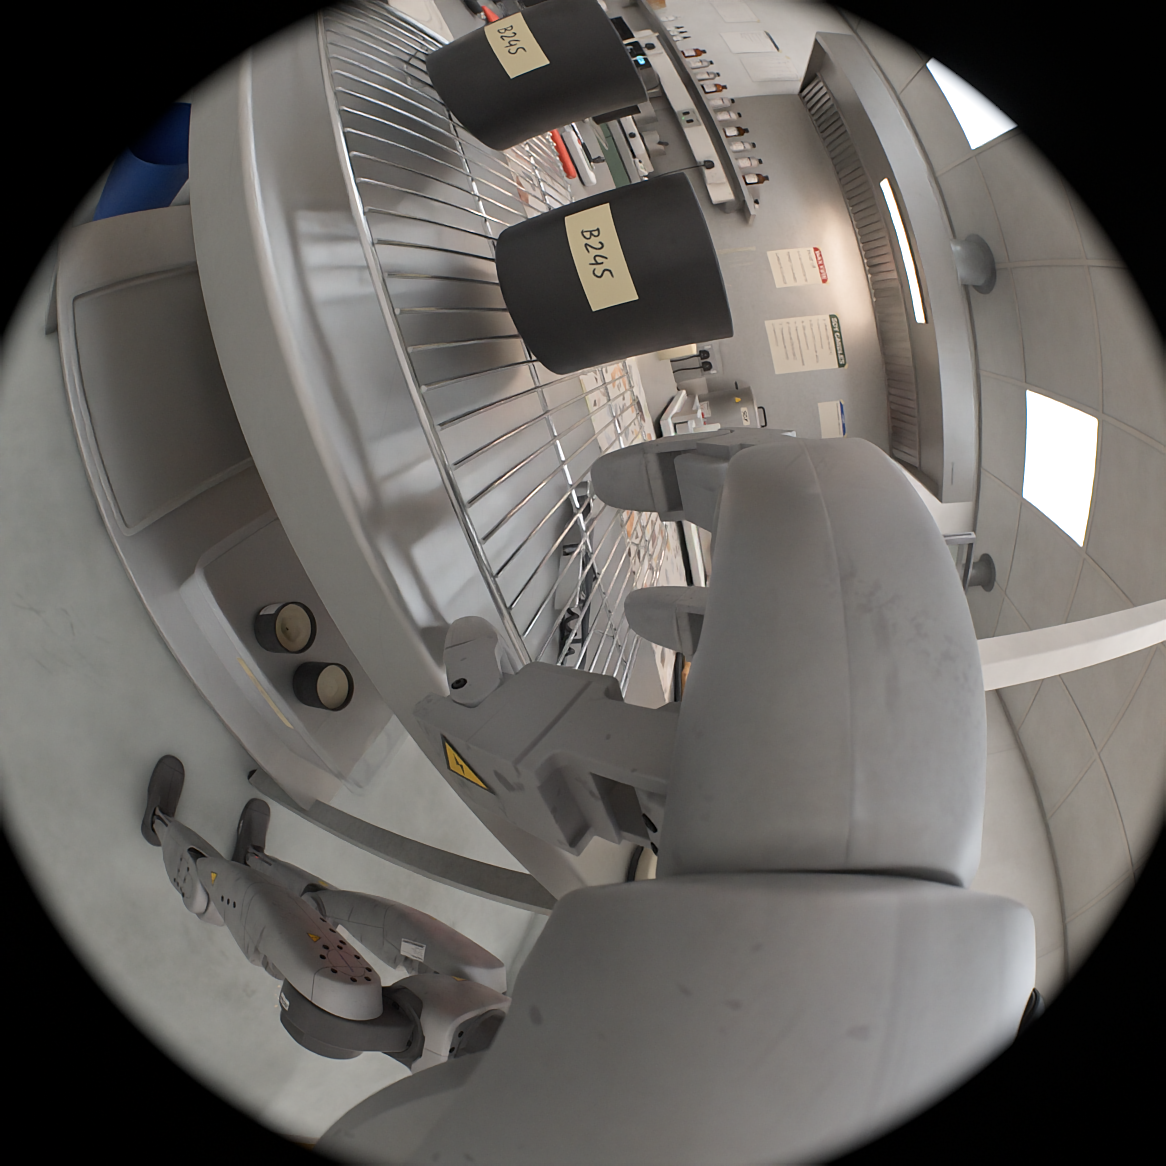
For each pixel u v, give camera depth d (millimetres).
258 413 93
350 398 100
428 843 1174
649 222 114
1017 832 1006
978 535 1912
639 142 1152
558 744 62
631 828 68
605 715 66
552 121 118
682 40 875
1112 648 305
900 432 1785
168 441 402
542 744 63
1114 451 584
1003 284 932
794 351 1876
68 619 355
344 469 99
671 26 747
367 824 538
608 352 164
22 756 191
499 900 422
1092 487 769
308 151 65
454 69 79
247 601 544
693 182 1502
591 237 122
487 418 164
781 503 53
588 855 212
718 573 53
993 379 1358
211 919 280
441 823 1250
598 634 239
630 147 1277
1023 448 1251
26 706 230
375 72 57
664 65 954
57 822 221
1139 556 519
